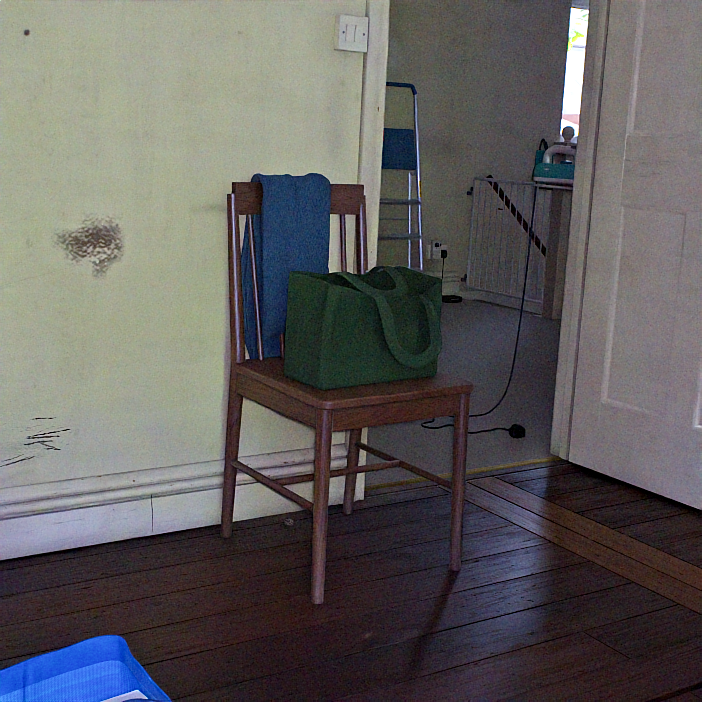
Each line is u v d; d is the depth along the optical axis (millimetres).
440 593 2433
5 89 2311
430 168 6774
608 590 2494
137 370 2600
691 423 3045
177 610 2281
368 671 2062
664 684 2054
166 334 2622
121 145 2471
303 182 2637
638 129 3136
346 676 2039
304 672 2046
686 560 2701
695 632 2299
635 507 3083
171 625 2212
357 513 2922
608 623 2321
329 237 2686
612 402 3285
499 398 4316
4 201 2355
